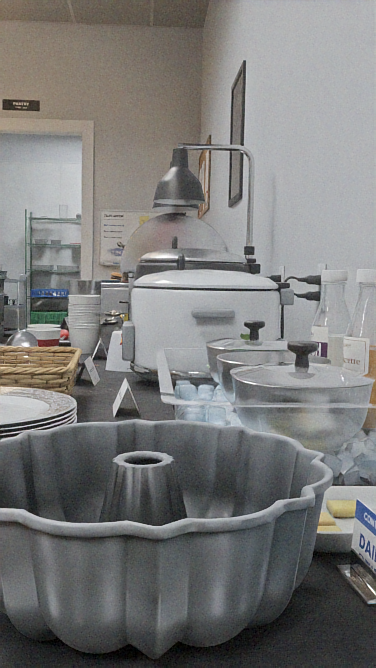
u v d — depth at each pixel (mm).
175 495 461
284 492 524
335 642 419
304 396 687
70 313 1881
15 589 379
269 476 543
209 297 1242
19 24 5281
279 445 538
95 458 584
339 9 1497
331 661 398
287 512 390
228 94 3567
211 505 570
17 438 532
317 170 1668
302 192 1826
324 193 1599
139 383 1389
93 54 5332
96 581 356
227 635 381
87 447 583
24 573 377
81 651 403
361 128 1329
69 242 9699
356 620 446
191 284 1247
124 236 5458
